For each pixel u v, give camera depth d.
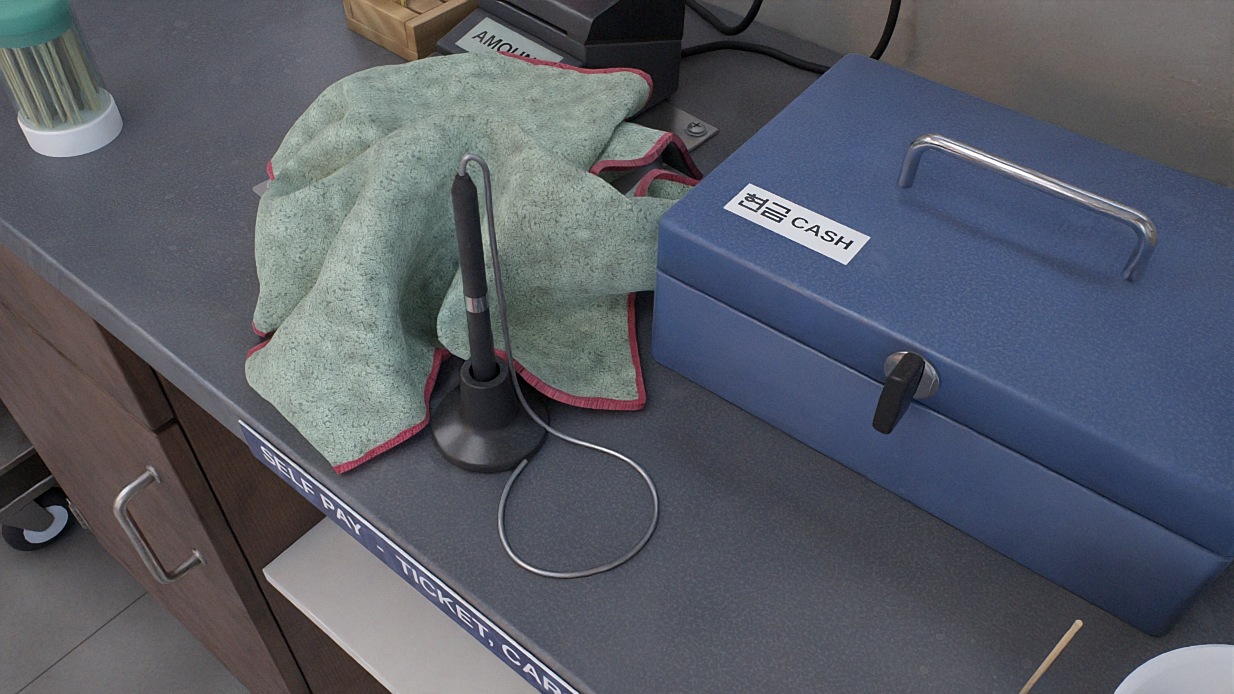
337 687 1.094
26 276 0.676
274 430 0.478
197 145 0.636
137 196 0.600
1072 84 0.636
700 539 0.440
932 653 0.405
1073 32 0.617
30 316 0.750
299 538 0.903
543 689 0.416
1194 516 0.361
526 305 0.513
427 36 0.697
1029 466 0.396
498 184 0.489
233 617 0.975
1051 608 0.420
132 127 0.649
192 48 0.717
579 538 0.440
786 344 0.442
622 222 0.469
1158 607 0.398
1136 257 0.414
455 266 0.521
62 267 0.556
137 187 0.606
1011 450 0.398
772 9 0.750
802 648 0.406
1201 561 0.371
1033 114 0.664
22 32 0.569
